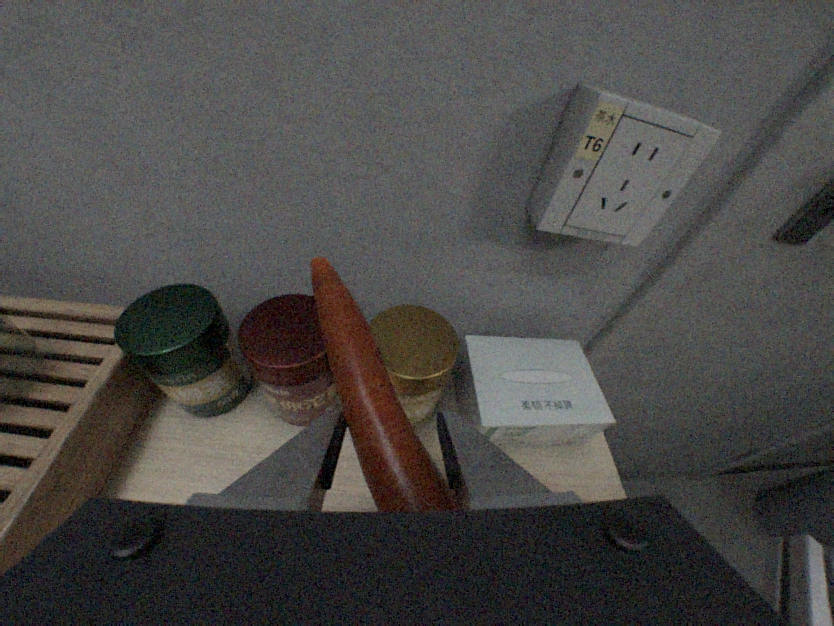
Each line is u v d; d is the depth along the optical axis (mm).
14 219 219
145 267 267
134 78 154
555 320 329
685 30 137
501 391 258
